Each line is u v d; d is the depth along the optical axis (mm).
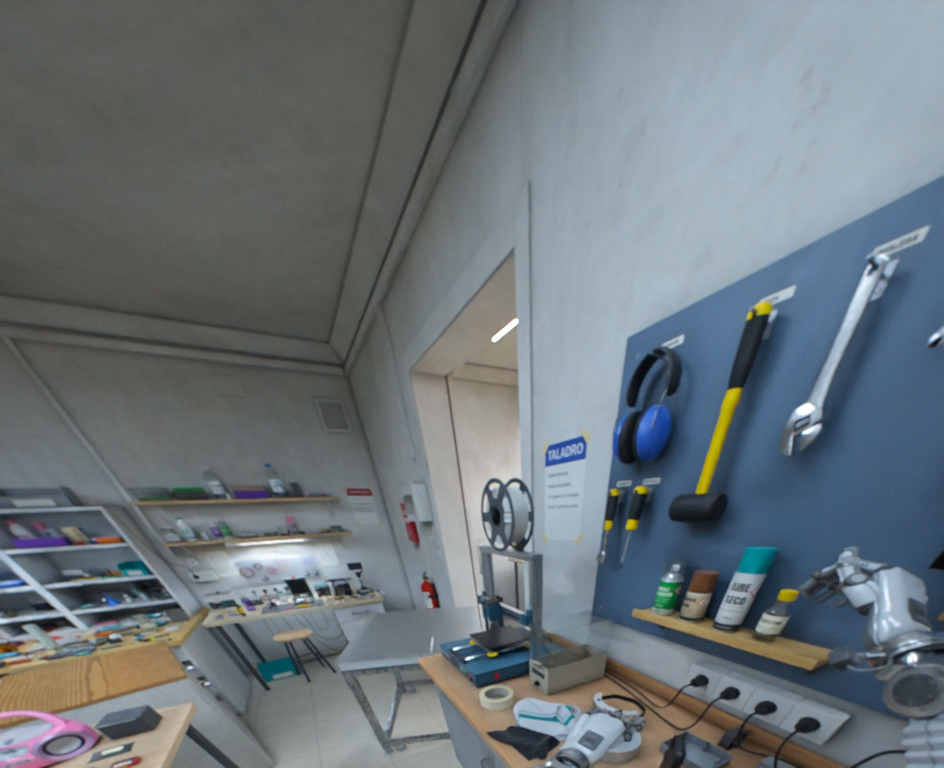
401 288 1316
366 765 1929
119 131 923
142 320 1776
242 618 2350
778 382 508
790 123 422
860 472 474
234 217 1205
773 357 501
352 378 2257
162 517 2275
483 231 881
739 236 499
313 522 2699
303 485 2534
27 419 1814
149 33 739
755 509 599
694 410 616
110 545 2017
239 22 728
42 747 972
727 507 635
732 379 522
